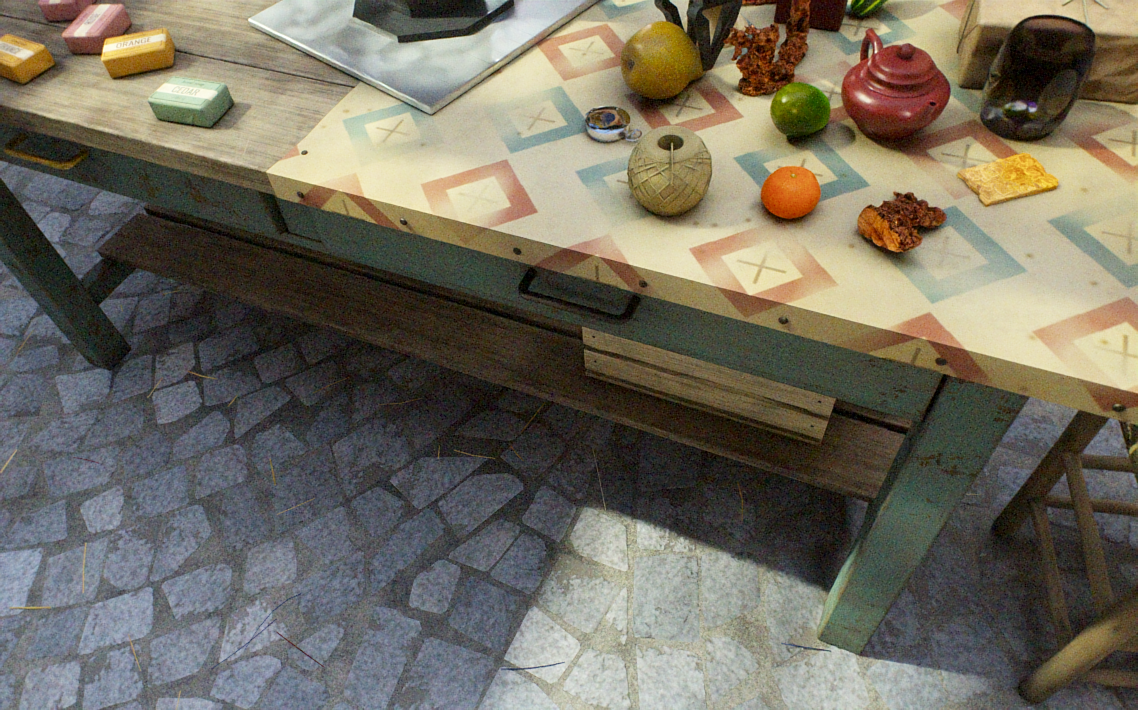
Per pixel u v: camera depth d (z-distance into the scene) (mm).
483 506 1480
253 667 1330
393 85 925
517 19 993
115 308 1880
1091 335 642
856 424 1286
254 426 1637
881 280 696
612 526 1433
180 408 1680
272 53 1013
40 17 1124
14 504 1568
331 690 1298
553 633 1324
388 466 1550
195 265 1647
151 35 1009
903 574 1029
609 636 1315
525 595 1370
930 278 692
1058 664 1099
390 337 1482
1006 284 681
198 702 1302
